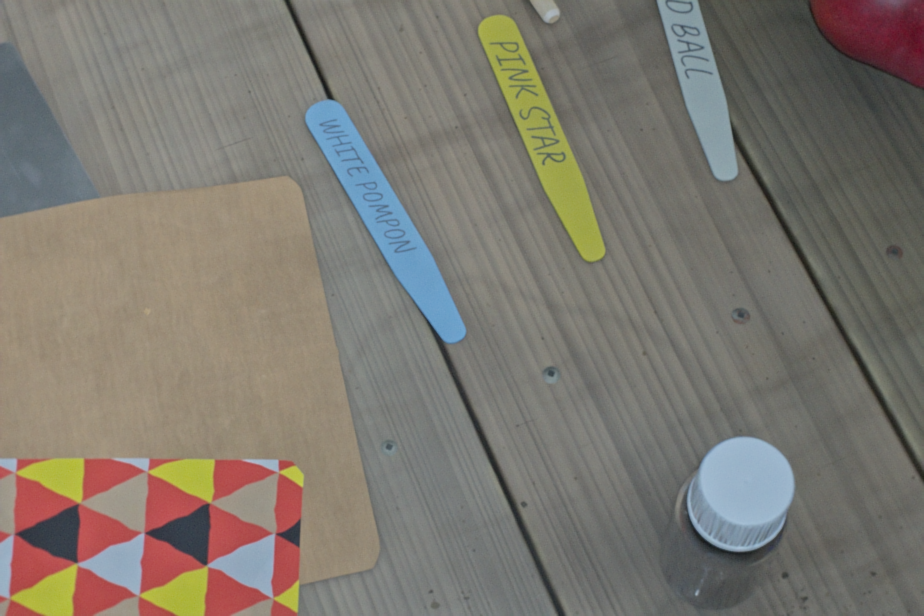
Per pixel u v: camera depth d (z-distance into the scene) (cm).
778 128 73.1
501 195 71.8
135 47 74.9
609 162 72.5
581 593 64.8
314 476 66.5
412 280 70.0
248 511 65.8
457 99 73.8
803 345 68.9
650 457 67.0
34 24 75.4
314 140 72.9
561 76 74.2
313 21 75.4
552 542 65.6
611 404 67.9
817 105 73.6
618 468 66.8
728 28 75.2
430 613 64.5
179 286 68.9
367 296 69.9
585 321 69.4
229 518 65.7
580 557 65.3
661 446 67.2
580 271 70.3
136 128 73.2
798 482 66.6
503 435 67.4
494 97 73.8
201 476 66.3
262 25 75.3
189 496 66.0
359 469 66.6
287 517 65.7
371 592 64.8
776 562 65.2
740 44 74.9
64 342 67.6
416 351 68.9
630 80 74.1
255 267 70.0
